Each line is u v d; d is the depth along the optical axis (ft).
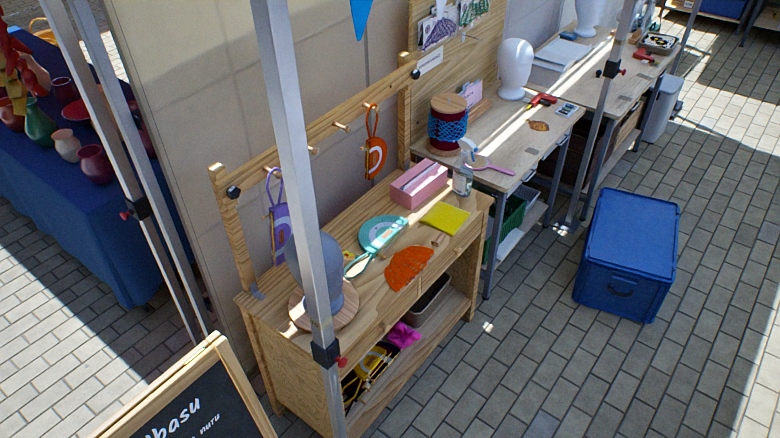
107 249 7.587
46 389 8.008
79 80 4.888
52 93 9.571
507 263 9.719
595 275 8.522
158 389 4.464
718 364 8.138
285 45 2.725
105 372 8.195
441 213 6.838
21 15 18.784
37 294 9.360
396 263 6.255
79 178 7.717
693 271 9.506
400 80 6.421
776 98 13.815
